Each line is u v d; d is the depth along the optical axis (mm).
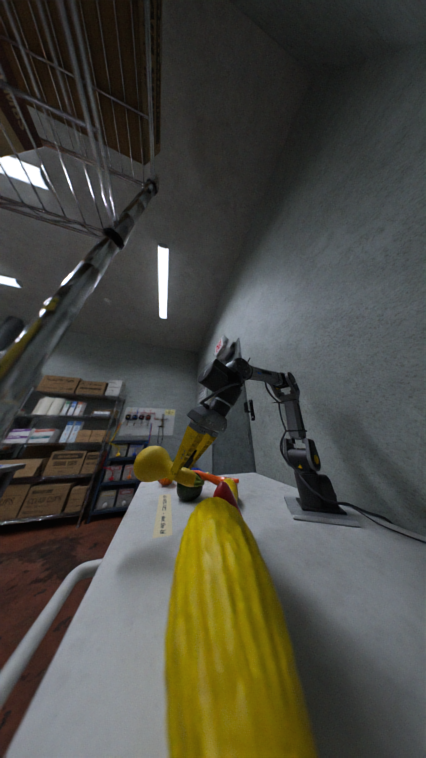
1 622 849
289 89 1002
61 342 3096
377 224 514
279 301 974
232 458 1300
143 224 1629
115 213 241
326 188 740
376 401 454
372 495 434
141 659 133
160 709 108
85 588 1038
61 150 360
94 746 96
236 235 1723
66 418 2512
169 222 1615
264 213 1361
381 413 439
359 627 154
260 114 1079
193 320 2966
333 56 728
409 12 424
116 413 2654
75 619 165
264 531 312
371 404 464
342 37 611
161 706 110
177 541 284
